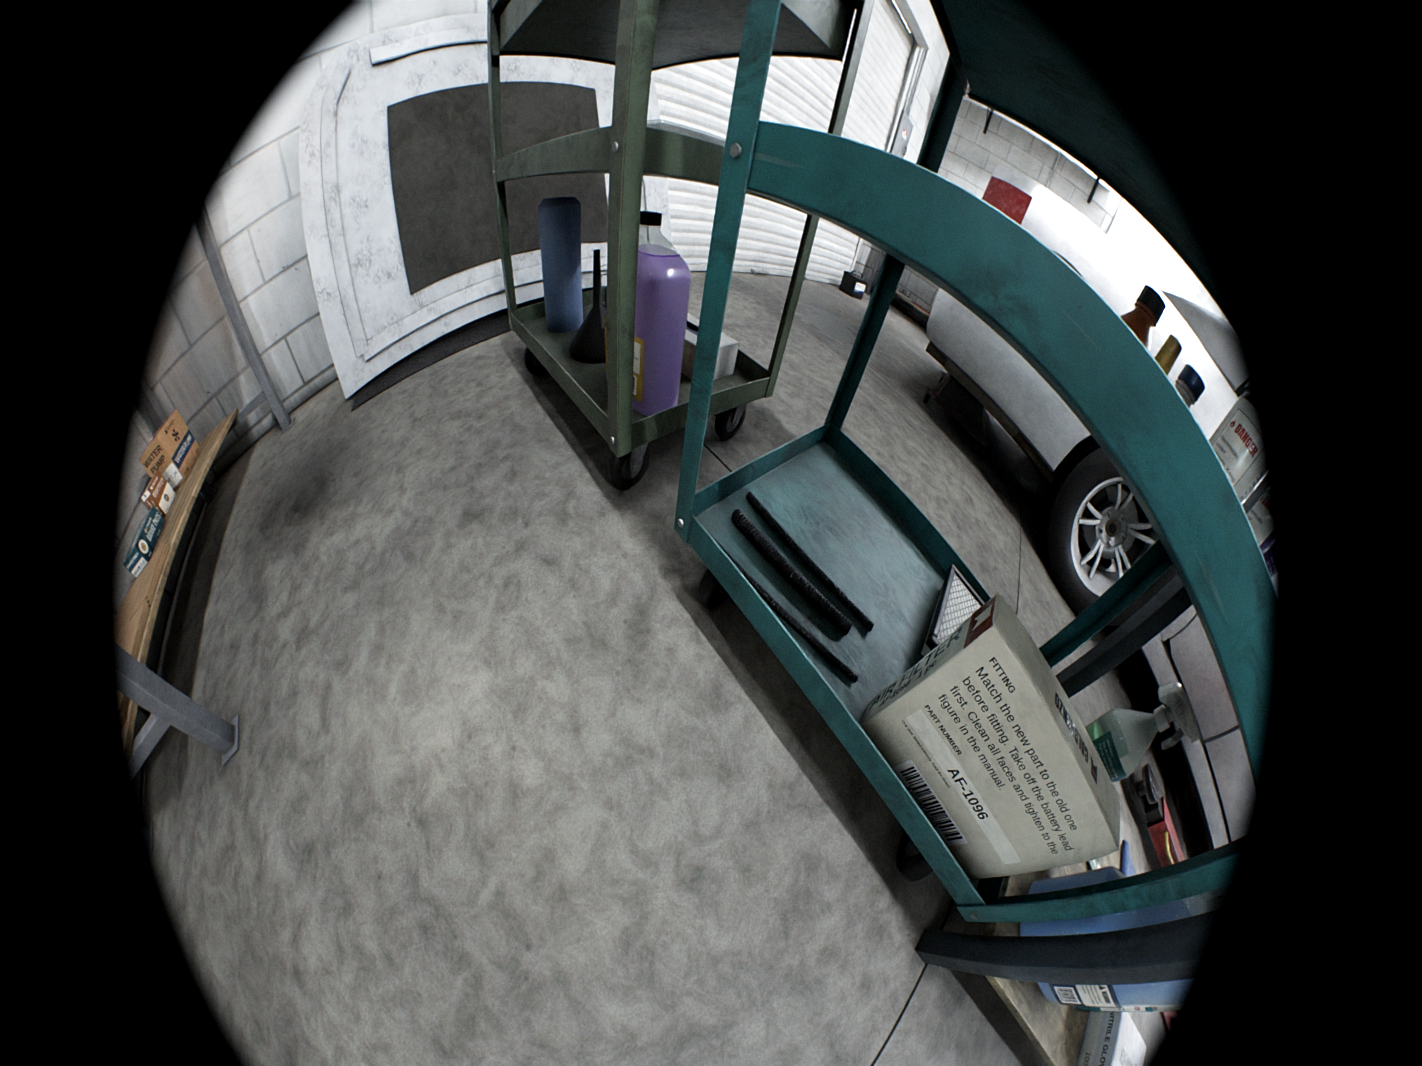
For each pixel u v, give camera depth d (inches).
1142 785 16.30
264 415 22.32
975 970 9.08
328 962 6.98
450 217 27.82
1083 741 5.96
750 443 32.15
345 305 22.52
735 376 28.49
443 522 21.75
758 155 5.83
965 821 10.09
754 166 6.09
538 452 26.86
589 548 22.78
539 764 15.74
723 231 7.83
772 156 5.62
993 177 20.95
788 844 15.82
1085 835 5.34
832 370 48.58
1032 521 44.14
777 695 19.93
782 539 18.88
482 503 23.21
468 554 20.84
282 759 10.62
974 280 4.01
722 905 13.98
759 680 20.22
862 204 4.91
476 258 33.78
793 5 5.78
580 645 19.34
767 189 6.27
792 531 19.51
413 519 21.38
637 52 5.68
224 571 13.55
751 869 15.01
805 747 18.59
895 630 17.36
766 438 33.20
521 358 35.33
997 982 7.93
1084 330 2.63
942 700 9.67
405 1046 6.77
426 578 19.29
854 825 16.63
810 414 38.16
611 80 28.19
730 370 28.06
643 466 25.44
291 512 18.96
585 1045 9.63
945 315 36.64
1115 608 10.19
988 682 7.93
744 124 5.42
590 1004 10.70
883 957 12.93
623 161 8.83
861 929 13.74
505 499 23.75
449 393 30.31
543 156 11.96
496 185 17.90
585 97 28.35
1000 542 35.71
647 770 16.70
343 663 14.97
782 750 18.33
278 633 13.90
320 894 8.51
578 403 22.19
